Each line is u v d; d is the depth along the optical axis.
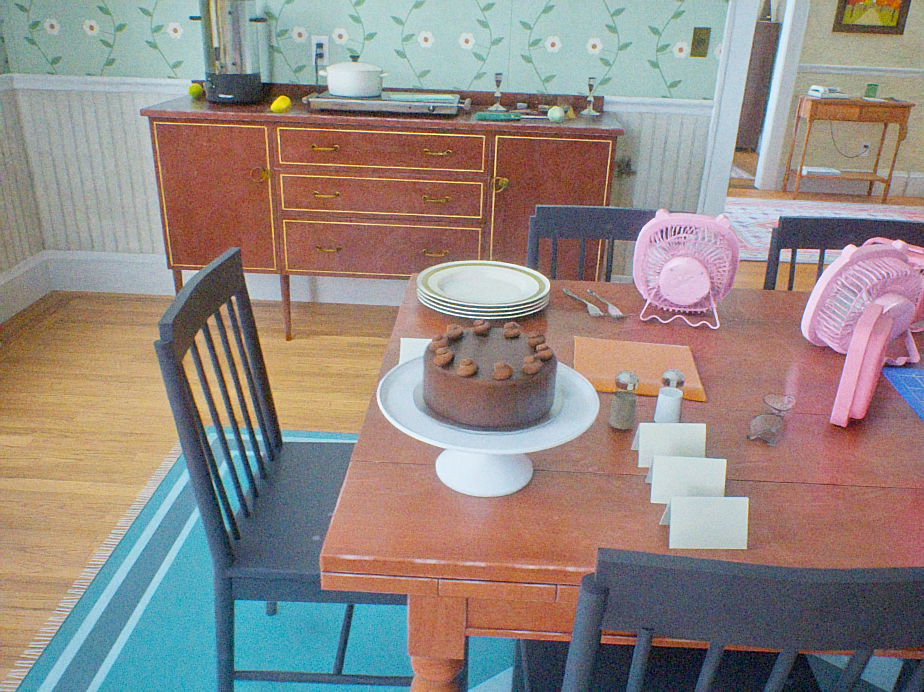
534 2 3.090
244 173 2.901
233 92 2.954
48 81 3.270
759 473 1.041
